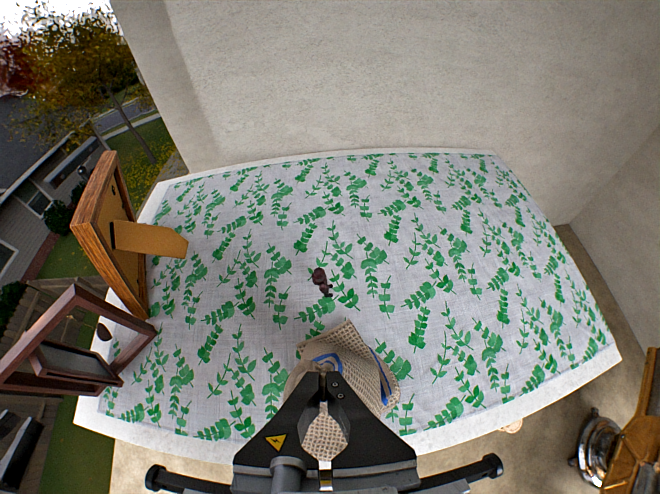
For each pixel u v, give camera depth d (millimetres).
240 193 634
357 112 674
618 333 816
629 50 351
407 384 334
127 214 438
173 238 487
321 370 153
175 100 1346
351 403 118
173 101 1348
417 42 483
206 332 402
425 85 595
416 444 271
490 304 402
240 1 362
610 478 348
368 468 73
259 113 640
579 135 696
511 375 311
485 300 409
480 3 367
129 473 592
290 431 95
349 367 209
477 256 472
